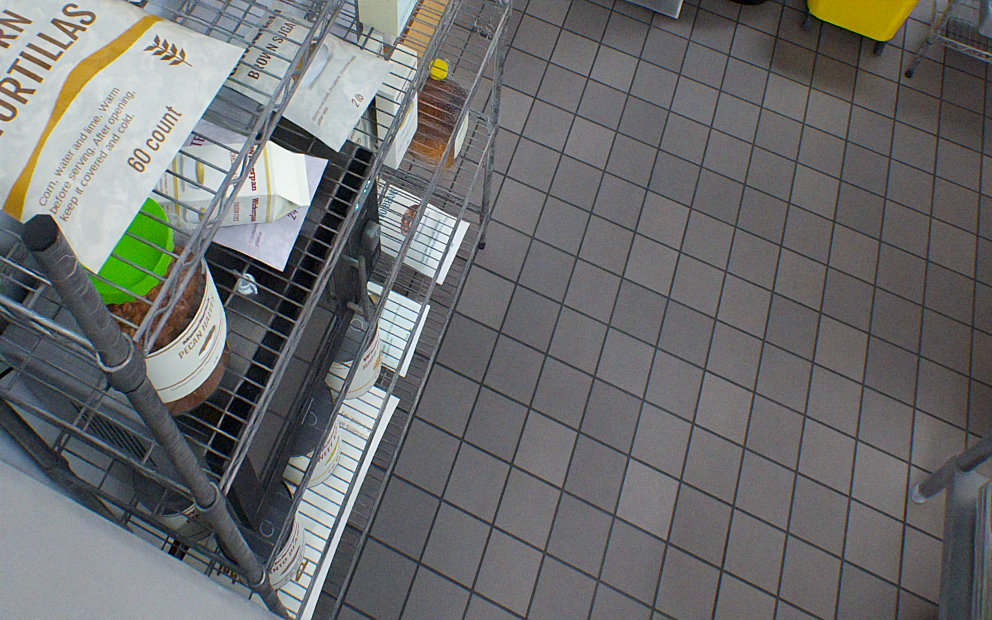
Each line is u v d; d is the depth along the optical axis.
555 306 2.630
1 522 0.281
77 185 0.754
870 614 2.245
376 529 2.291
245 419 1.144
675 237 2.766
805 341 2.611
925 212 2.856
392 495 2.336
